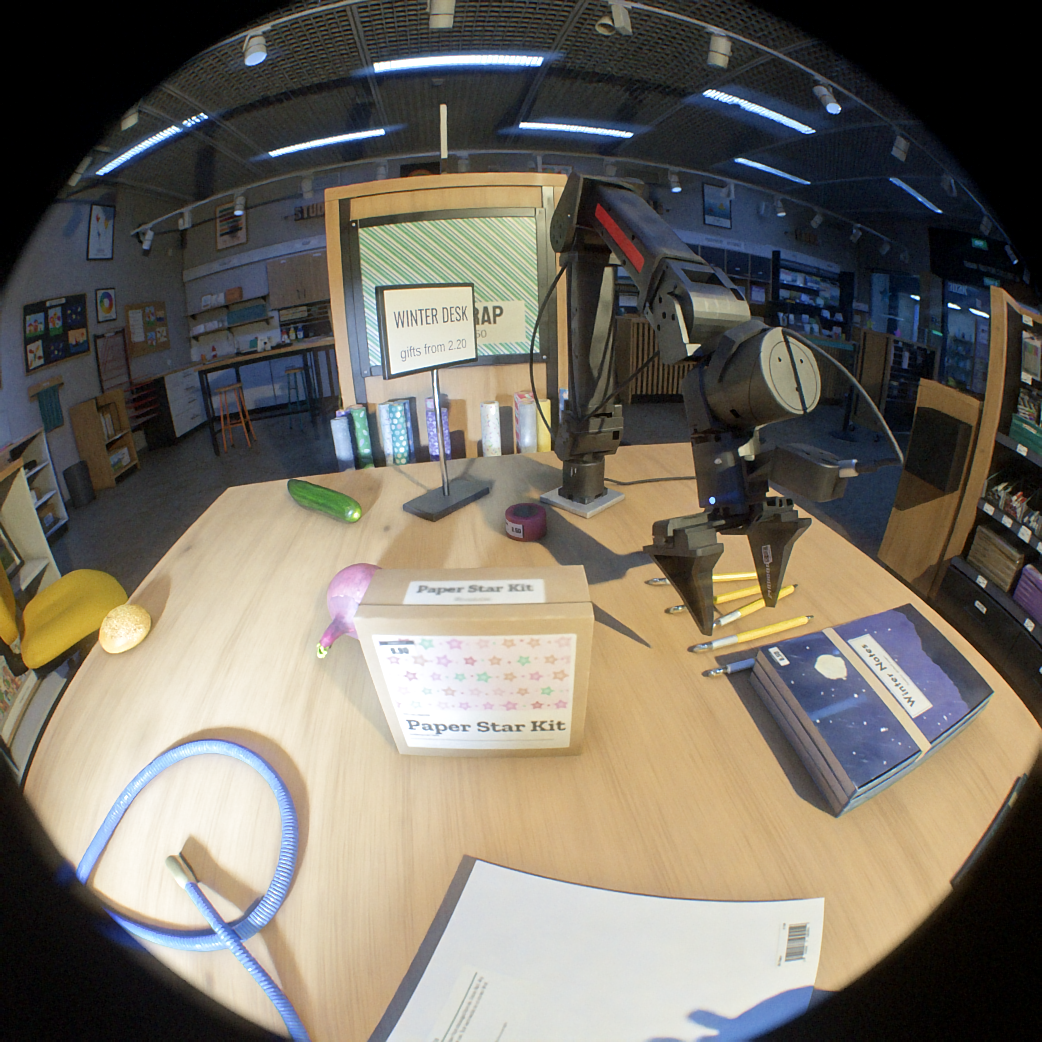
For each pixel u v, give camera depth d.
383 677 0.251
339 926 0.169
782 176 4.769
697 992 0.120
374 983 0.138
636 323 4.188
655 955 0.147
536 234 0.995
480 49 2.257
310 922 0.167
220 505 0.712
